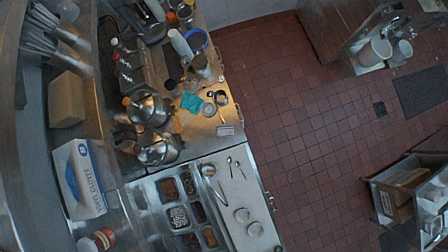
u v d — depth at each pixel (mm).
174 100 1158
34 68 457
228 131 1116
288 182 2004
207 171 1116
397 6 943
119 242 461
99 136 492
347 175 2005
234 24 2028
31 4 321
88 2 544
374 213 1956
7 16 174
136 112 914
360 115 2071
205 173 1054
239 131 1139
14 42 197
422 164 1748
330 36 1623
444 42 2199
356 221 1949
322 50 1871
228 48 2149
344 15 1300
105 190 476
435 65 2147
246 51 2144
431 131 2049
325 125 2060
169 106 1071
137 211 774
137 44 989
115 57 853
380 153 2027
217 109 1135
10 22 183
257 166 2022
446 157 1318
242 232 1081
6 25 174
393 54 1910
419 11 794
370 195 1979
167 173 1012
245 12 1876
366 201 1972
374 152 2028
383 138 2044
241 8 1788
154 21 1217
